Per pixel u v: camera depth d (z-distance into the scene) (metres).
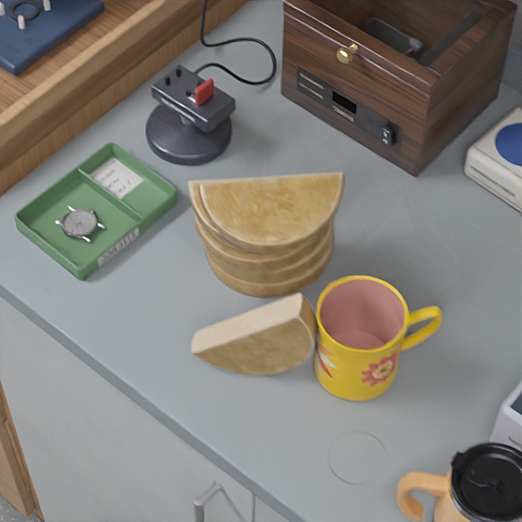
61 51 1.475
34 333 1.401
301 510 1.183
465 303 1.328
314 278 1.329
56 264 1.352
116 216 1.387
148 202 1.399
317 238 1.282
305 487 1.198
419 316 1.216
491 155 1.387
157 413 1.260
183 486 1.392
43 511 1.930
